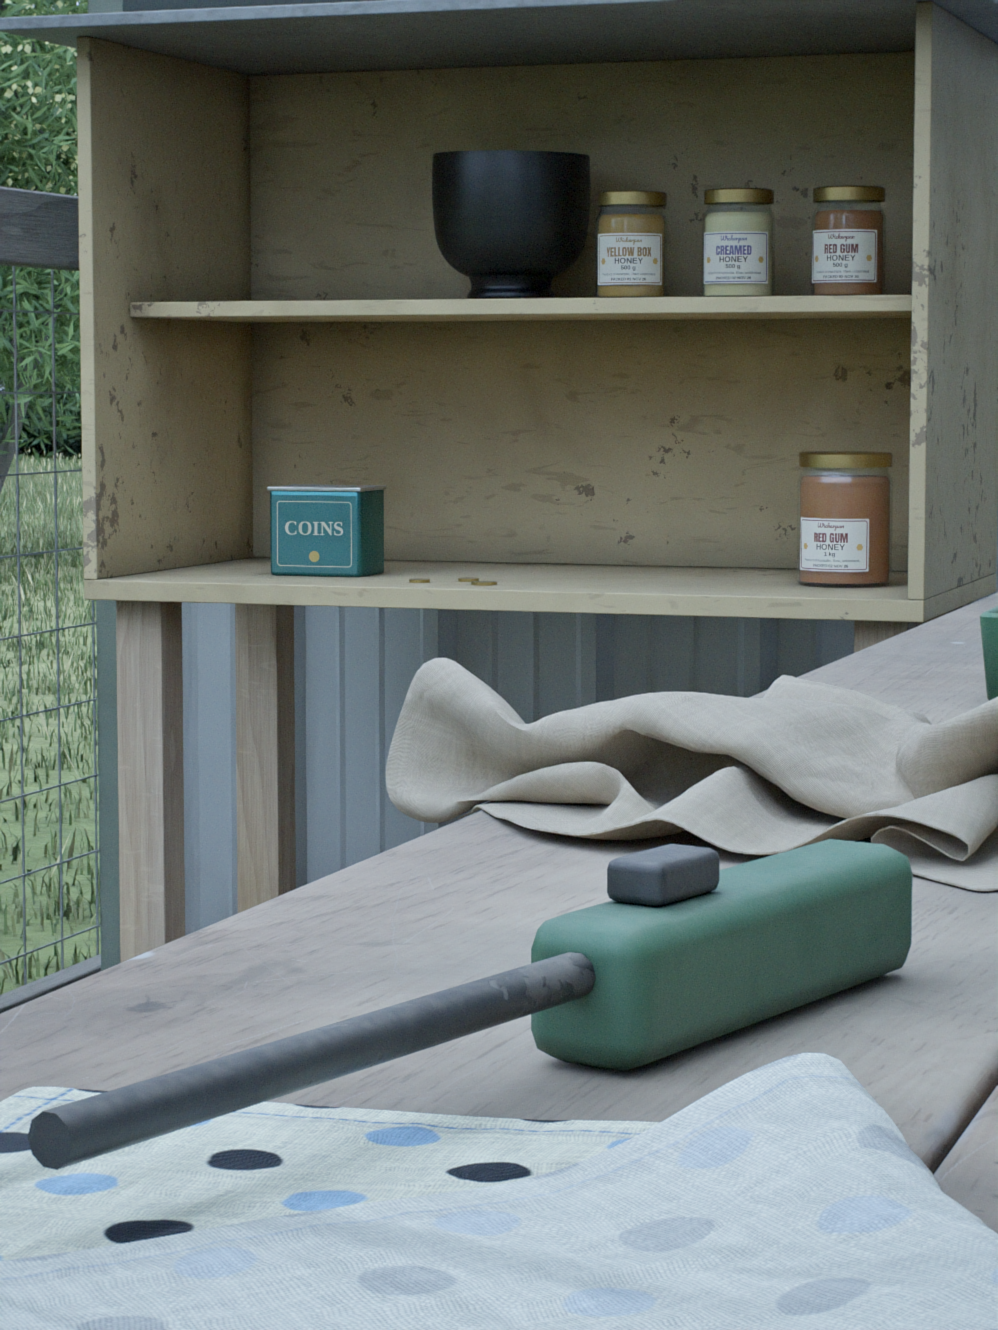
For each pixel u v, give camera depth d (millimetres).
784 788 767
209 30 2786
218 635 3470
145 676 2909
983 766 734
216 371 3136
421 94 3132
